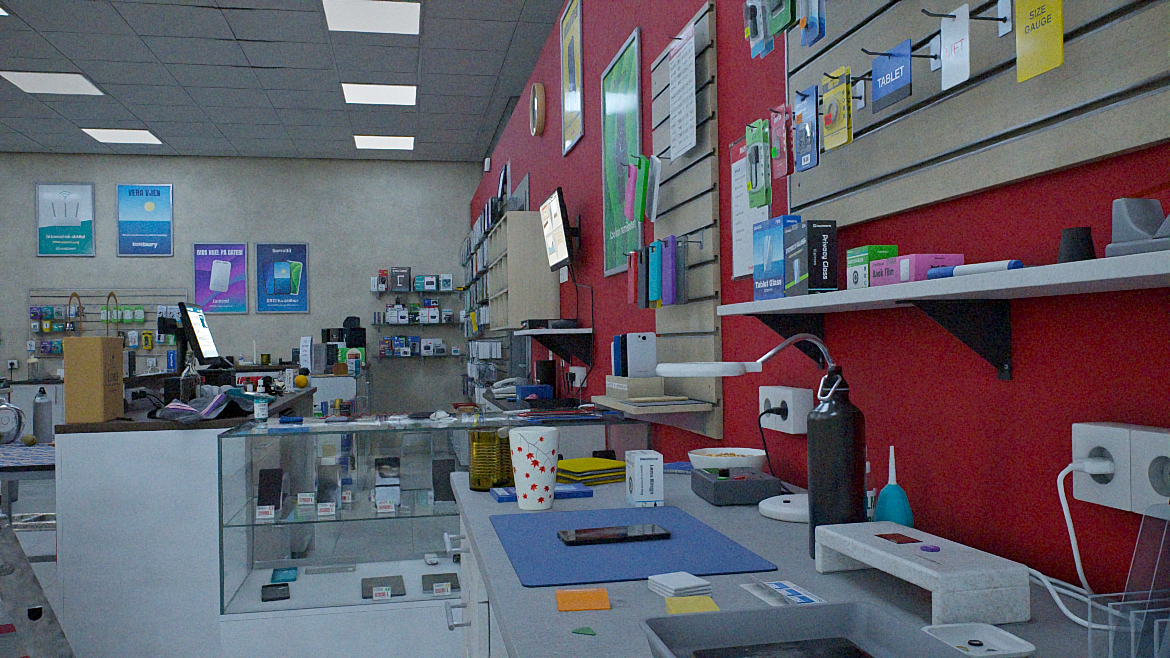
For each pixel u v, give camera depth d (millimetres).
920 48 1323
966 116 1219
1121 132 958
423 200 10162
